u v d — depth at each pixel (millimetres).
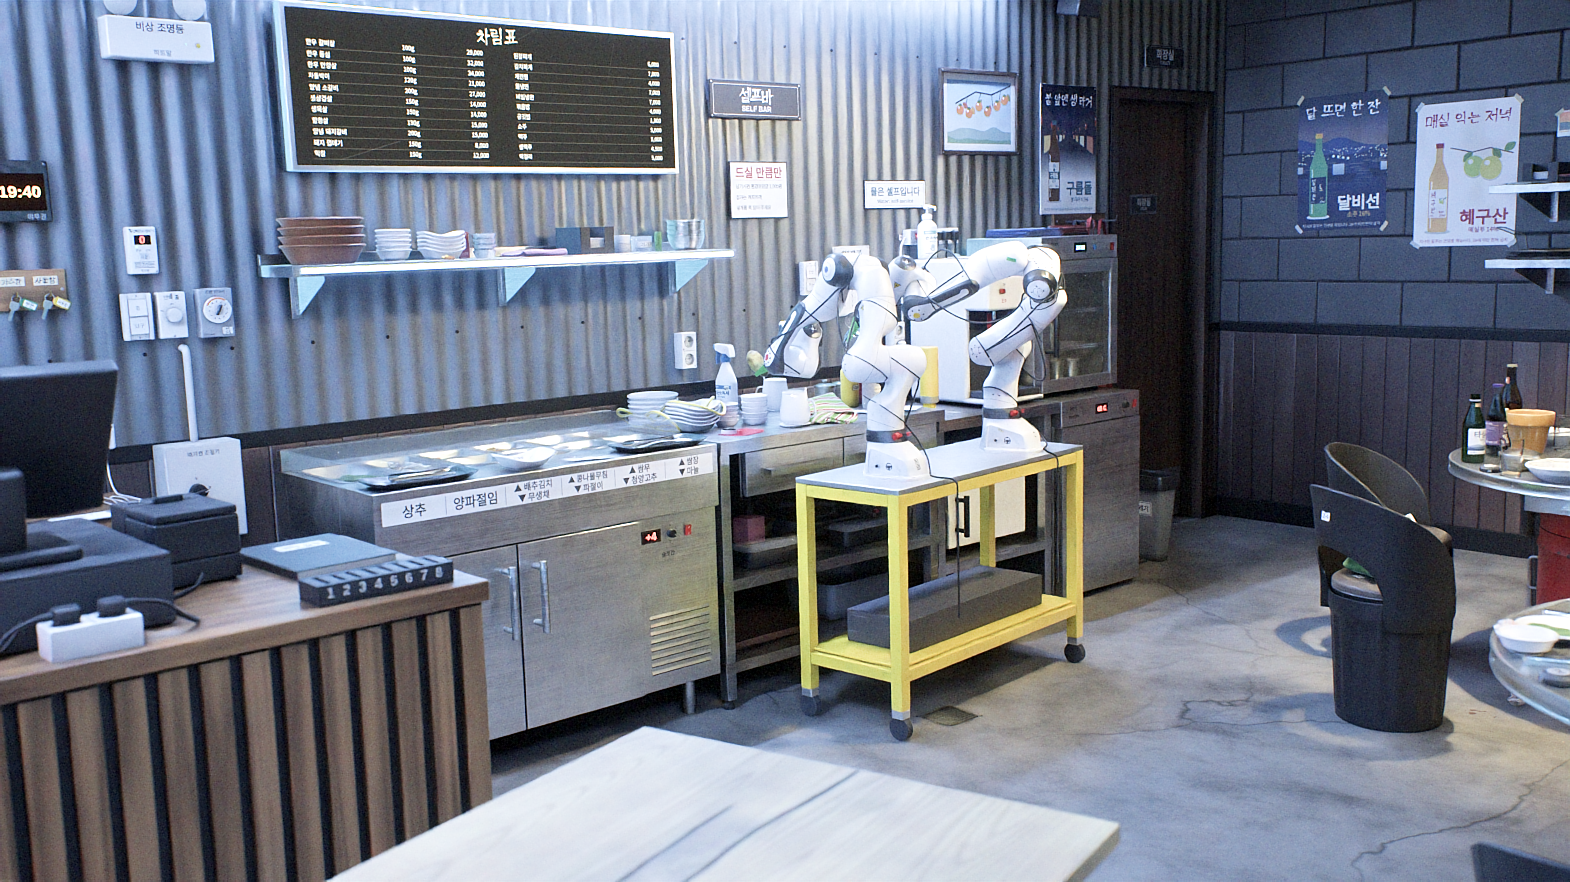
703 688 4815
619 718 4544
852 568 5390
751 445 4509
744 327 5231
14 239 3673
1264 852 3473
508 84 4450
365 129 4165
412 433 4383
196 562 2458
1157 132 6936
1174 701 4560
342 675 2300
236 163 4004
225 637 2161
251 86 4019
